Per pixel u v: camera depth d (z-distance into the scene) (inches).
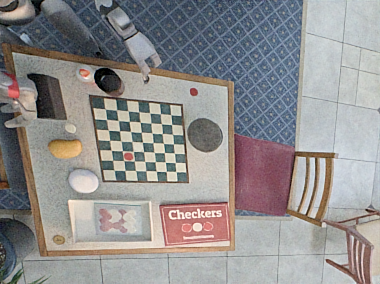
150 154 53.33
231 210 61.09
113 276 82.69
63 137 48.59
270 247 96.91
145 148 52.83
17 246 64.16
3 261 63.11
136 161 52.85
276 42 82.11
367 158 101.07
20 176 55.83
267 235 95.50
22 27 63.96
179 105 52.98
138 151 52.57
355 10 87.34
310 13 83.27
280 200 74.83
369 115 97.33
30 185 48.65
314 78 88.17
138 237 56.16
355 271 84.77
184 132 54.34
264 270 98.24
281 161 72.36
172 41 73.83
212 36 76.51
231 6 76.30
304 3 81.99
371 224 86.57
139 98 50.84
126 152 51.98
